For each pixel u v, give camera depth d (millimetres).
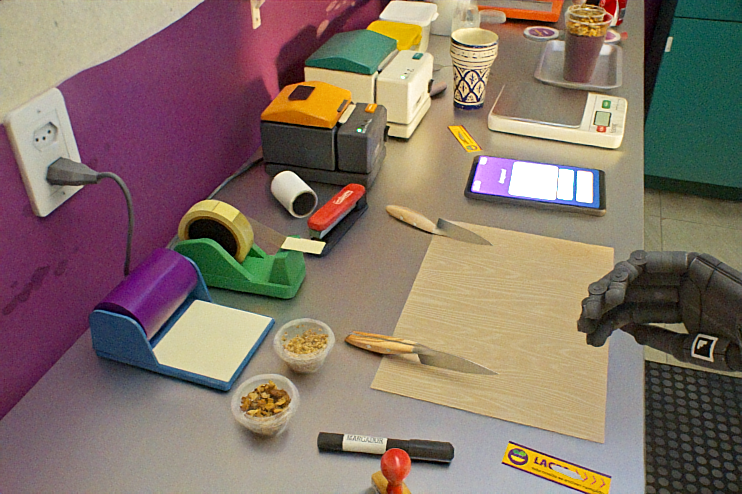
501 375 783
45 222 757
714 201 2729
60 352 821
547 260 956
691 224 2602
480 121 1303
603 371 789
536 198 1064
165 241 998
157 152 939
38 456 695
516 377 780
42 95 714
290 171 1061
